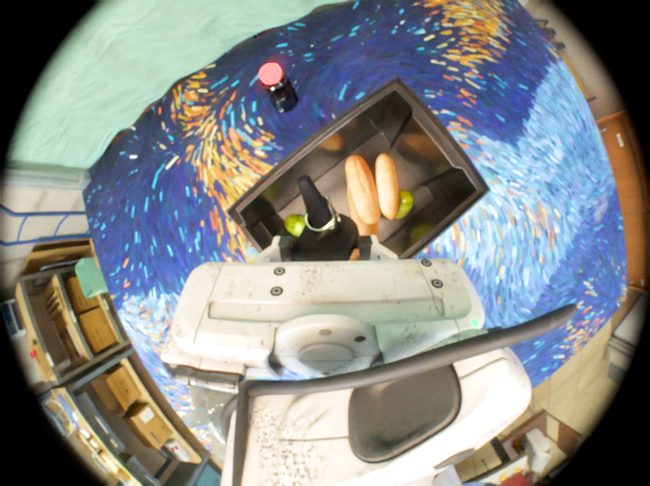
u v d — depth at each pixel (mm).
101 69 285
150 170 514
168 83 478
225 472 55
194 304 133
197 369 114
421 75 440
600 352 1216
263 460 52
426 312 129
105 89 346
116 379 1255
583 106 383
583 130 394
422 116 286
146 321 552
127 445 1203
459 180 317
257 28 444
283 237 208
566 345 450
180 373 105
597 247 419
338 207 478
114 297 561
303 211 485
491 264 461
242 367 114
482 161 445
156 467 1299
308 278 152
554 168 422
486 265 462
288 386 63
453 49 423
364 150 464
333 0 427
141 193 521
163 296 538
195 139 496
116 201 532
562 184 423
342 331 110
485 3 387
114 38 249
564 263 438
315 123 471
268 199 365
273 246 197
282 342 117
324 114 467
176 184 509
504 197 446
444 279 147
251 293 142
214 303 138
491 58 413
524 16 372
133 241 535
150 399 1409
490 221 454
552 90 397
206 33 380
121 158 521
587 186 410
